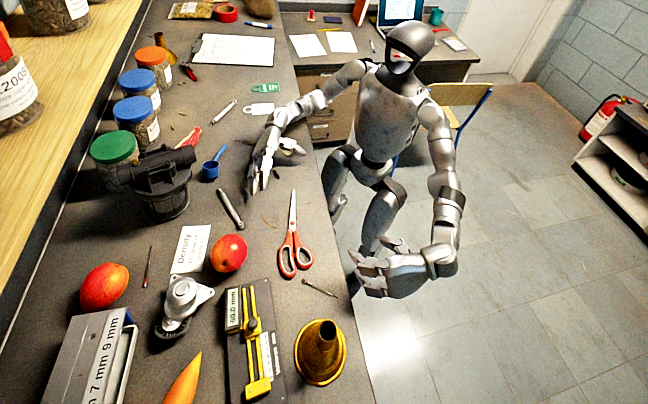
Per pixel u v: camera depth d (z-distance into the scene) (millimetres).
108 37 609
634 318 1590
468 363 1346
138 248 703
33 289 618
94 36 605
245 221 787
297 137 1027
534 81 3251
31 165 385
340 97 1864
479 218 1907
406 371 1295
